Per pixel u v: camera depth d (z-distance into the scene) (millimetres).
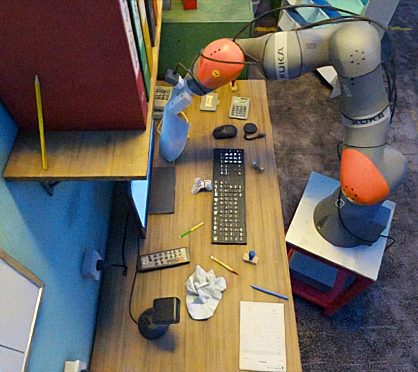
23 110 674
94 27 530
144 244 1363
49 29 532
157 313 1049
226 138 1622
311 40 1034
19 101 655
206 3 1636
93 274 1100
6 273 658
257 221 1411
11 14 512
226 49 1065
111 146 705
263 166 1543
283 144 2551
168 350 1175
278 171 2434
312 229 1509
